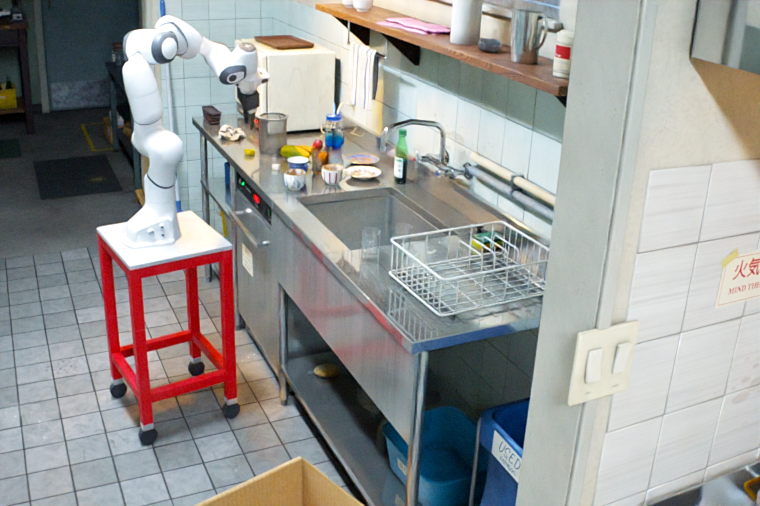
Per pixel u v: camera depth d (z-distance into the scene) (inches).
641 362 51.60
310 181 125.34
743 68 40.90
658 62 43.65
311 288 107.60
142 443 119.83
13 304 157.78
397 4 127.12
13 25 254.56
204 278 172.95
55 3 285.47
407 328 83.64
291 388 133.28
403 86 128.49
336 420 115.03
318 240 103.94
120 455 116.91
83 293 163.69
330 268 98.92
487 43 94.75
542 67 88.09
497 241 103.87
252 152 136.37
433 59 118.78
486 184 110.08
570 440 51.80
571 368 50.83
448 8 113.38
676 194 47.63
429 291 90.37
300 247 109.61
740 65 41.05
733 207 50.40
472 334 84.16
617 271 47.20
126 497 108.68
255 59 121.37
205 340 131.80
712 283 52.08
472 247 104.20
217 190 157.94
